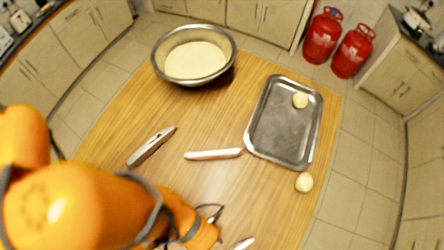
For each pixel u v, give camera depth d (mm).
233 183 450
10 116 109
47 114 1369
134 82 587
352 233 1051
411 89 1162
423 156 994
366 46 1247
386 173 1242
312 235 1076
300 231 393
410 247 705
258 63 623
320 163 470
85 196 93
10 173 82
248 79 590
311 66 1746
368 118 1490
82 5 1220
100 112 1495
